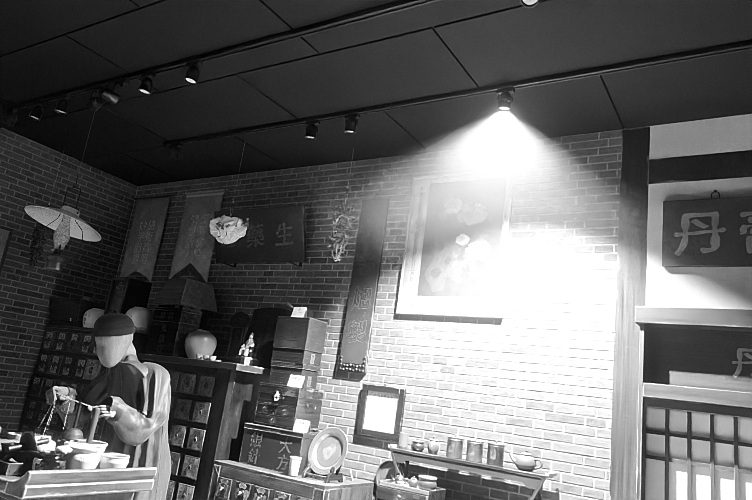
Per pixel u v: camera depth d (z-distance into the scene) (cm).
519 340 333.0
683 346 286.3
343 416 377.6
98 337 311.6
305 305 417.1
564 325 322.4
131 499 268.0
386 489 308.2
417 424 350.6
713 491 266.1
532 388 322.0
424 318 366.7
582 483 297.3
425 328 364.6
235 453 370.4
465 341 349.2
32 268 475.5
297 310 379.8
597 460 296.6
